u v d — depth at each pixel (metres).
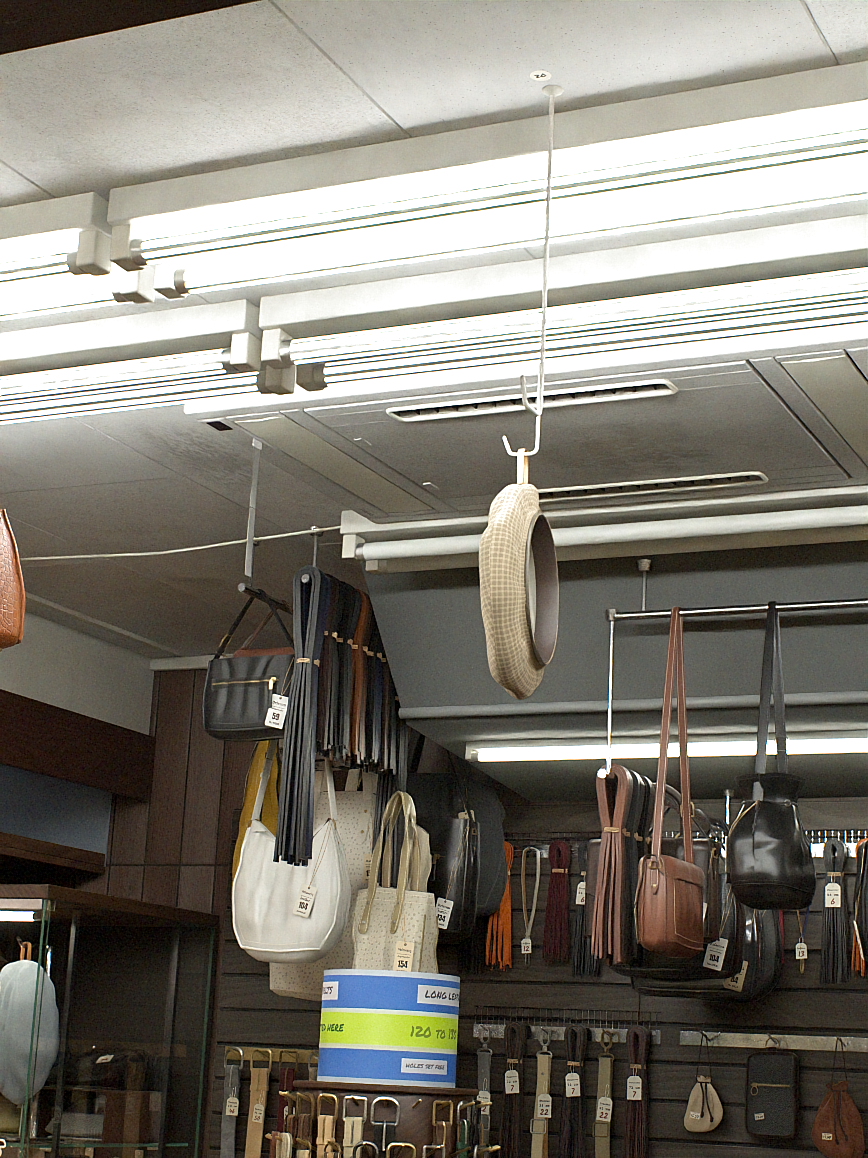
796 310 2.388
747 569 3.471
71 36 0.799
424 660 3.804
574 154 2.065
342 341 2.542
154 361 2.664
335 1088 3.422
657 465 3.101
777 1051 4.006
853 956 3.989
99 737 4.668
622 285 2.394
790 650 3.513
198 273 2.348
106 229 2.326
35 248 2.372
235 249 2.237
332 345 2.549
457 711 3.817
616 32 1.906
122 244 2.286
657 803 3.347
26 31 0.797
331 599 3.676
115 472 3.395
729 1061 4.079
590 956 4.225
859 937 3.127
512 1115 4.203
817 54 1.928
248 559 3.030
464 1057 4.324
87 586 4.214
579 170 2.060
